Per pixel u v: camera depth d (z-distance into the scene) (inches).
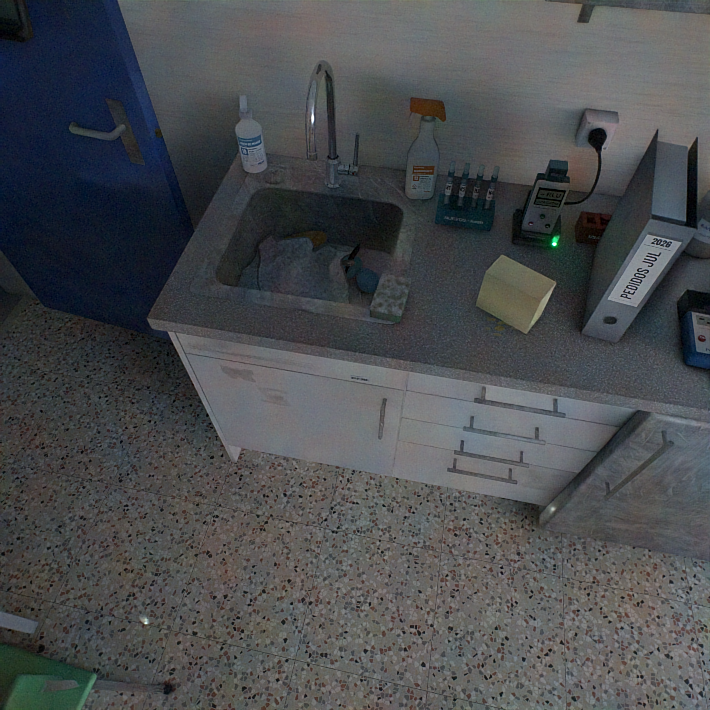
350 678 59.78
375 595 64.85
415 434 56.37
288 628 62.74
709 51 43.03
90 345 87.18
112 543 68.52
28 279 85.04
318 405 55.38
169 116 58.54
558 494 63.73
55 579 65.96
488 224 50.83
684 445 44.50
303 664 60.58
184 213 61.76
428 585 65.52
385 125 54.19
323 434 61.13
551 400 45.75
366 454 63.37
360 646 61.64
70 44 46.71
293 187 55.30
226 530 69.48
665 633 62.40
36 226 71.87
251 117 52.66
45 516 70.59
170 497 72.10
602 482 53.32
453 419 52.01
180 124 59.11
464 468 60.99
